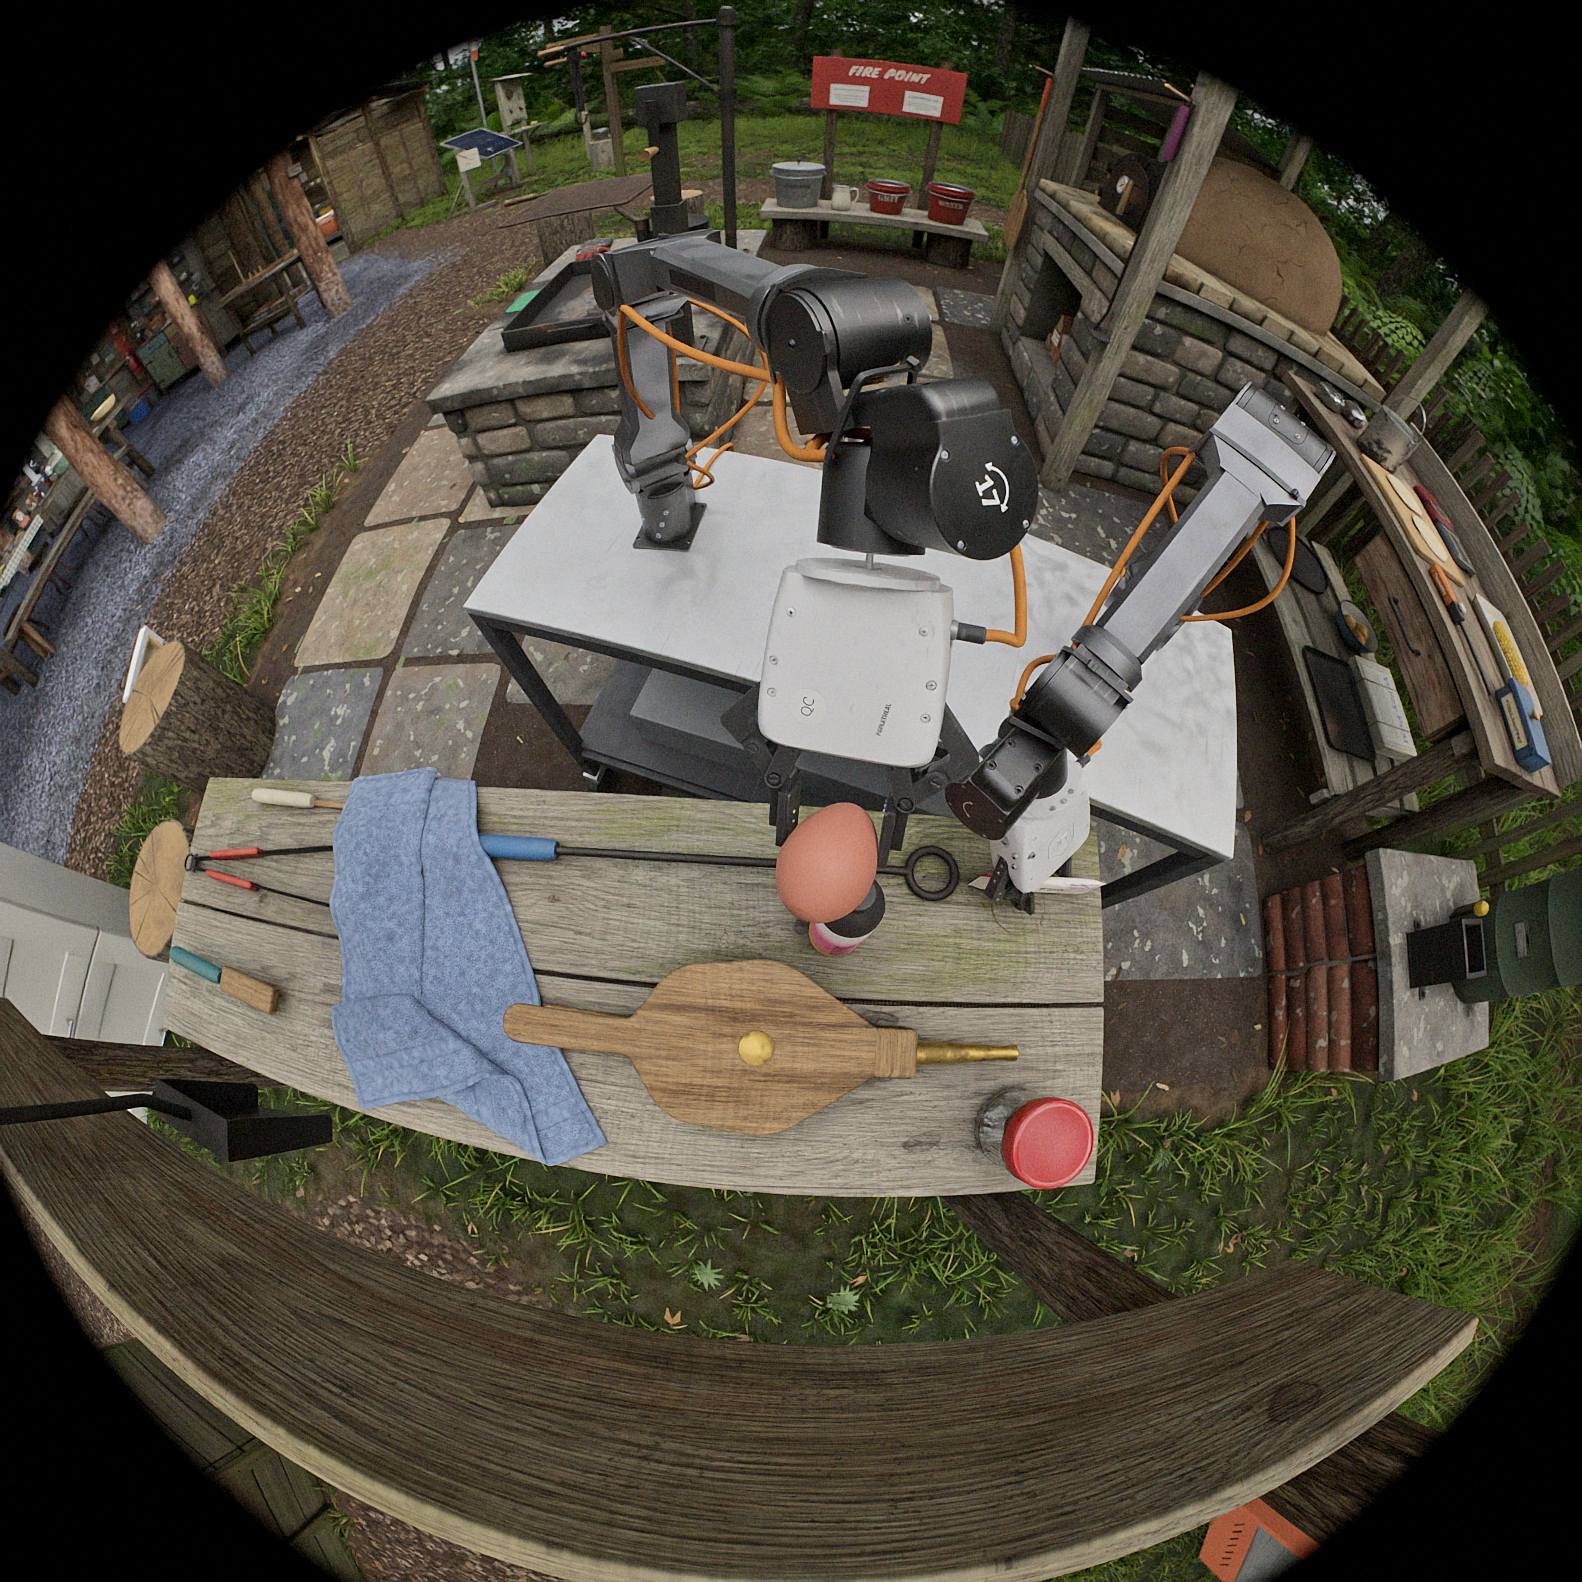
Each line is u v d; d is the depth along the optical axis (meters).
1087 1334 0.223
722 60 0.594
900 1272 1.045
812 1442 0.153
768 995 0.529
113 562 1.658
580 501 0.717
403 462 1.675
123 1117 0.210
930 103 1.358
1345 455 0.817
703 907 0.613
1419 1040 0.763
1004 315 1.934
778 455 1.656
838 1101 0.563
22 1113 0.092
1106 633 0.336
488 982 0.575
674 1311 0.998
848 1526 0.103
